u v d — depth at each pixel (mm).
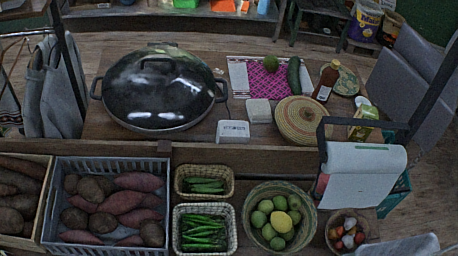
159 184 1029
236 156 1063
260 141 1200
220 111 1274
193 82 1176
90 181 988
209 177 1135
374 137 1218
